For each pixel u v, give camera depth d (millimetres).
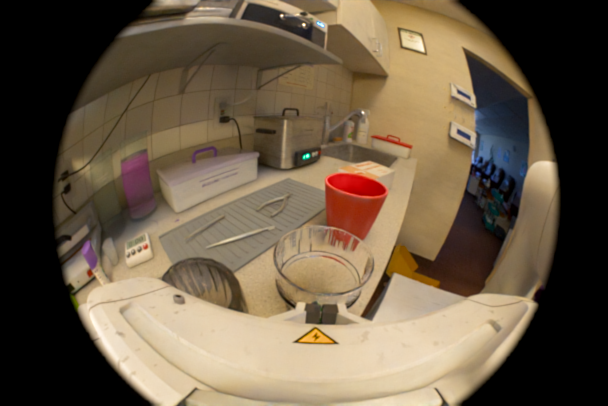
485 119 2804
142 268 191
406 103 1089
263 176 569
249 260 264
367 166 551
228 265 249
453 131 882
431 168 1167
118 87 112
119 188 282
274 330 55
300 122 582
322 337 52
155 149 384
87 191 135
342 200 282
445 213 1194
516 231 56
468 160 929
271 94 693
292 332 55
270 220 363
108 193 238
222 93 508
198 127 494
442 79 783
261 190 475
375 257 295
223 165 417
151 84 252
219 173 419
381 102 1202
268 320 64
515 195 1615
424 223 1338
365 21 481
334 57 401
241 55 351
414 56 823
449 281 1215
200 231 302
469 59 666
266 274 249
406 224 1442
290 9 230
